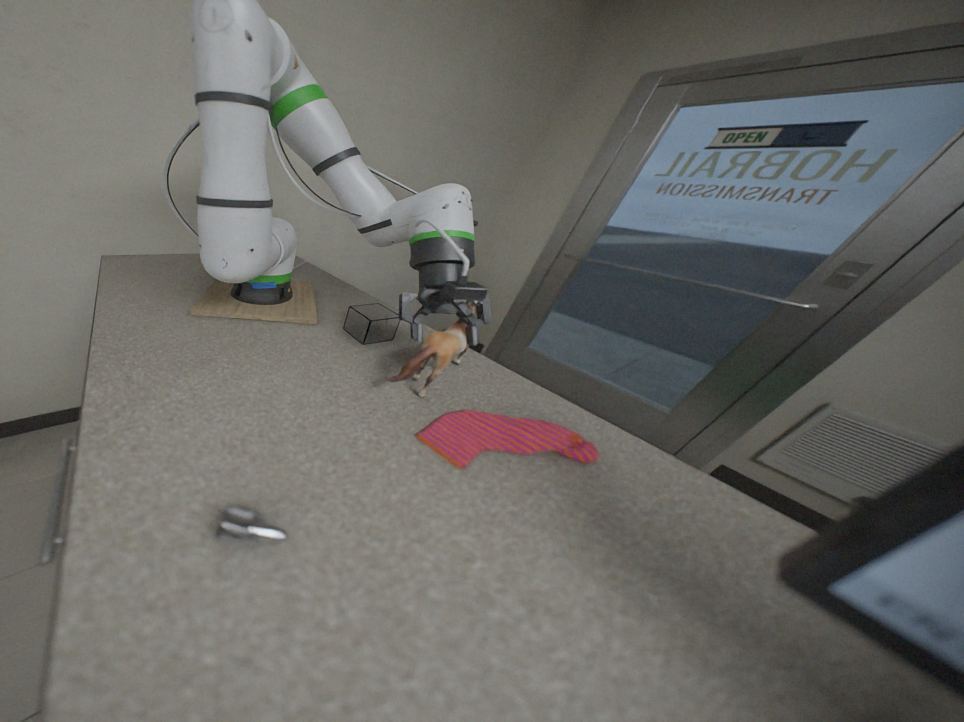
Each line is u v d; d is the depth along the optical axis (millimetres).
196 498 303
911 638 163
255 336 619
